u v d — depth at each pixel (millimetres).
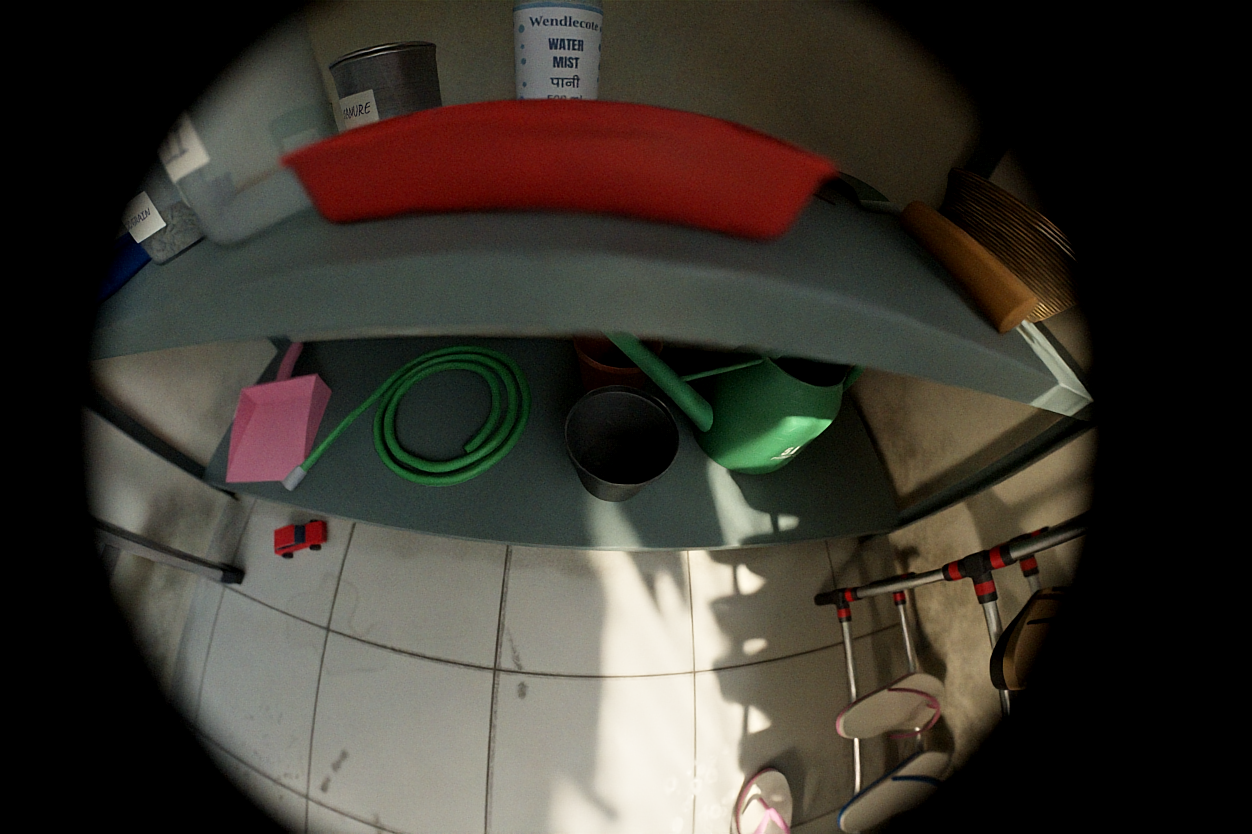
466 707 331
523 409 491
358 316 91
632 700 353
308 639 343
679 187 79
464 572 446
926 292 101
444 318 94
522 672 369
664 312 91
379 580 420
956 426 359
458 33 204
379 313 90
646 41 220
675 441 375
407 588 420
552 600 433
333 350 575
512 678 363
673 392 369
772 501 437
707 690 359
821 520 418
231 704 239
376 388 501
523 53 155
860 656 365
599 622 418
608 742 316
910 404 467
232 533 411
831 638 390
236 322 86
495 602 424
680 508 428
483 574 447
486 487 430
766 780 257
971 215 142
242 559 388
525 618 415
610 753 306
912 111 203
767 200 76
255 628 328
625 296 87
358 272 77
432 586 427
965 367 92
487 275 81
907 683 270
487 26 202
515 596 432
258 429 444
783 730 312
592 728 328
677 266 78
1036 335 126
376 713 302
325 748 250
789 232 108
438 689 340
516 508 416
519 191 85
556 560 469
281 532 397
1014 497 240
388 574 428
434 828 214
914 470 447
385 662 350
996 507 268
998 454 275
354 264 75
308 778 213
